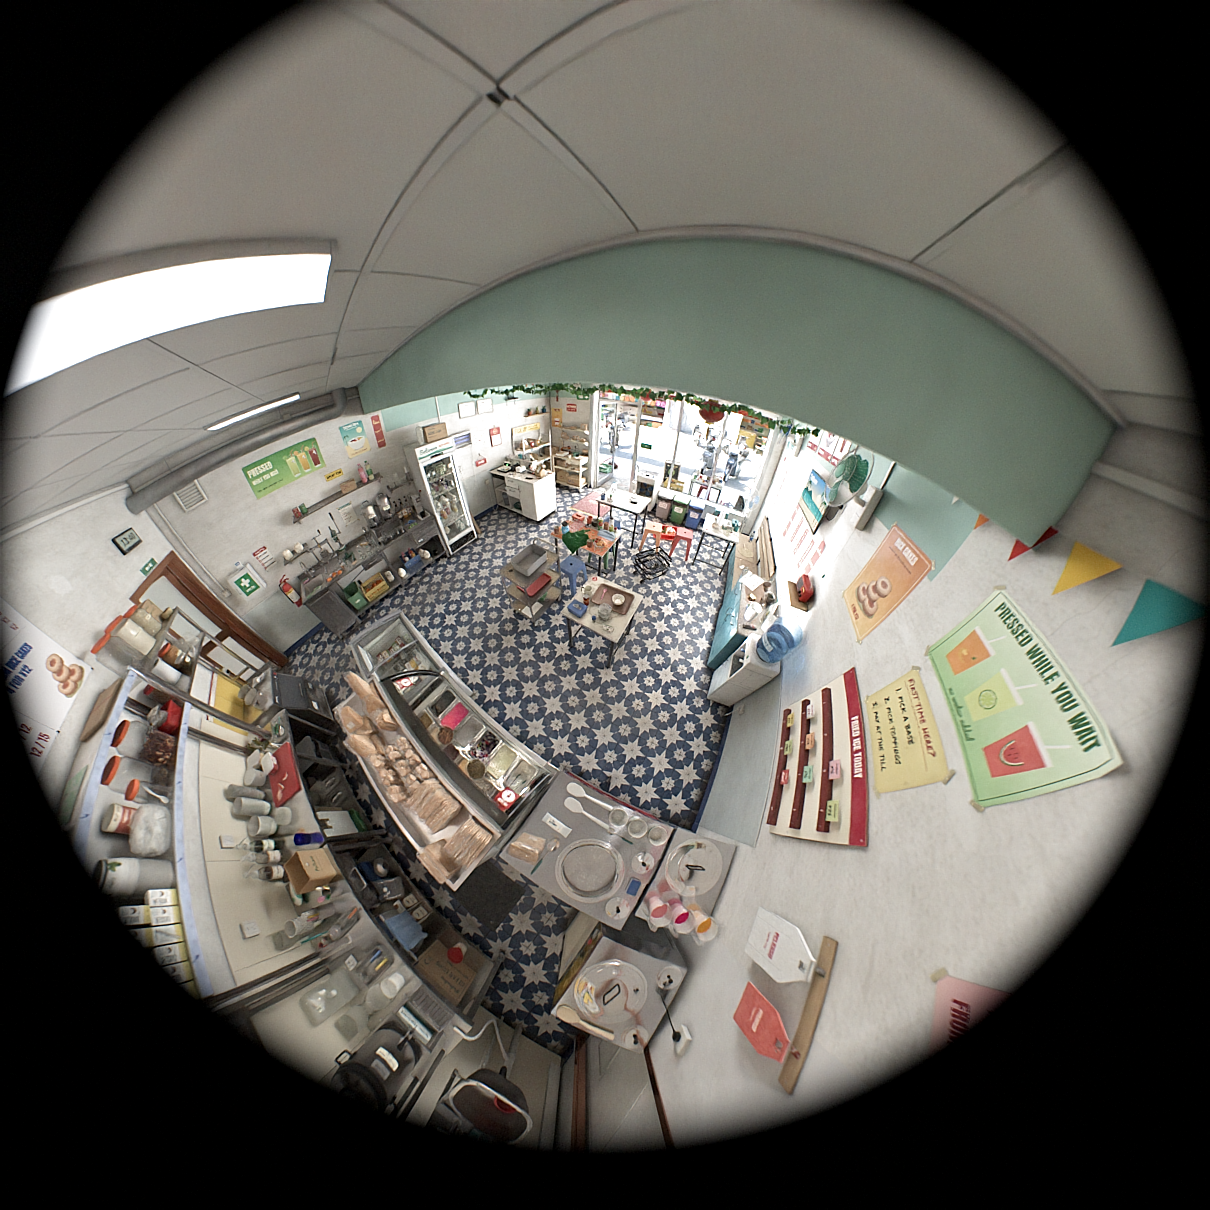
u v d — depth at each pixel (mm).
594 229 285
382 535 2432
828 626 1052
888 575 669
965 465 160
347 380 1320
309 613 1830
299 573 1676
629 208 211
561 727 1801
